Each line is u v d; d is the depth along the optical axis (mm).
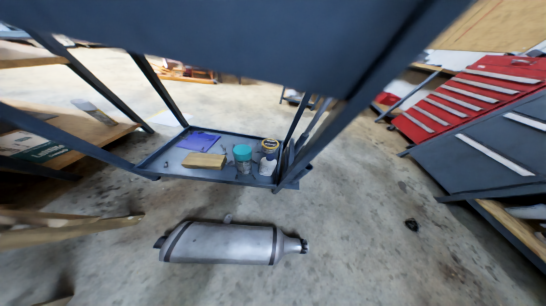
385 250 582
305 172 475
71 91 952
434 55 1709
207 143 663
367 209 724
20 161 398
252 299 396
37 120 260
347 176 890
